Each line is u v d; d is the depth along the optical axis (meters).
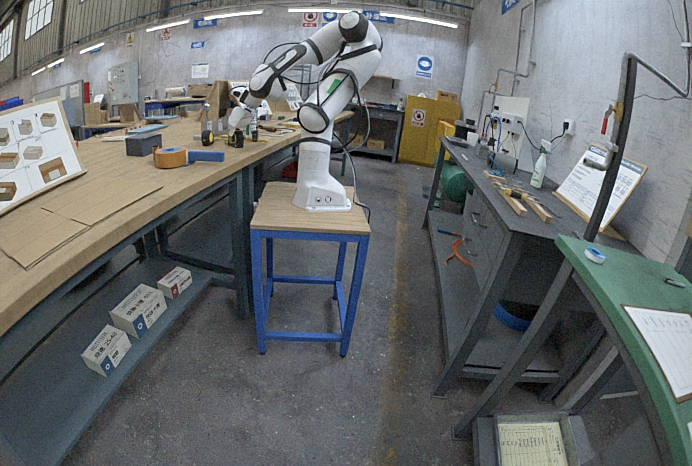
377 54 0.842
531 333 0.643
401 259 2.049
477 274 0.968
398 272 1.902
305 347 1.288
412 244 2.261
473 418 0.817
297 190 1.074
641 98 0.646
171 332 1.237
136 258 1.359
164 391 0.953
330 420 0.967
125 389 0.904
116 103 5.520
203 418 0.892
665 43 0.402
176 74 5.250
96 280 1.142
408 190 3.444
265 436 0.876
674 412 0.126
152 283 1.208
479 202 1.086
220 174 0.889
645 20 0.468
